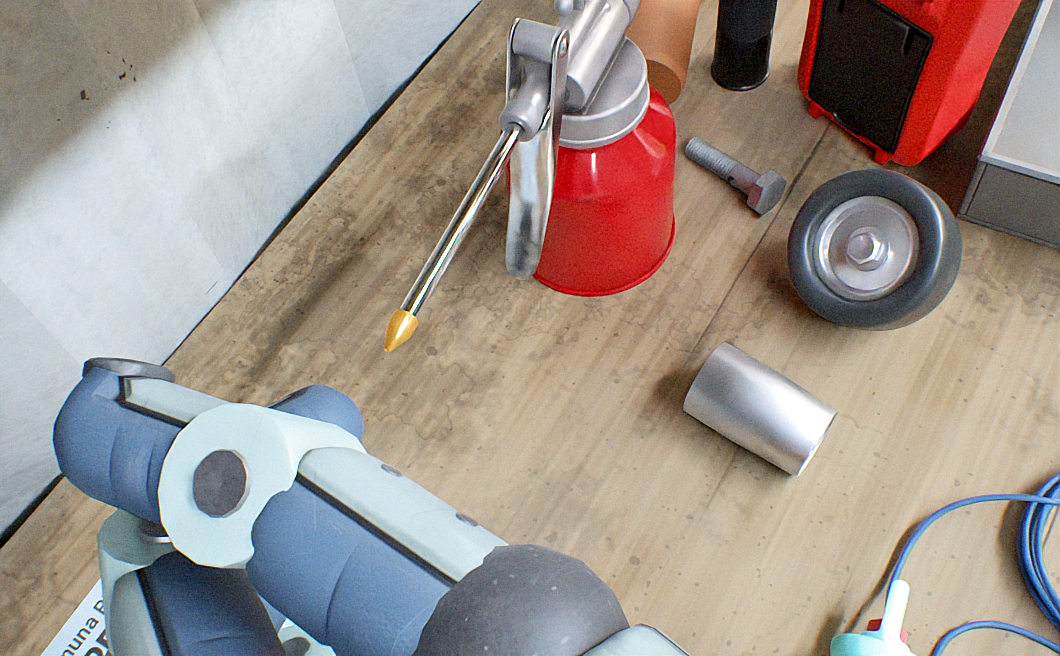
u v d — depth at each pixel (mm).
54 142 349
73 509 403
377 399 416
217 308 446
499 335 426
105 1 355
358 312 439
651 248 420
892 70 414
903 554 360
